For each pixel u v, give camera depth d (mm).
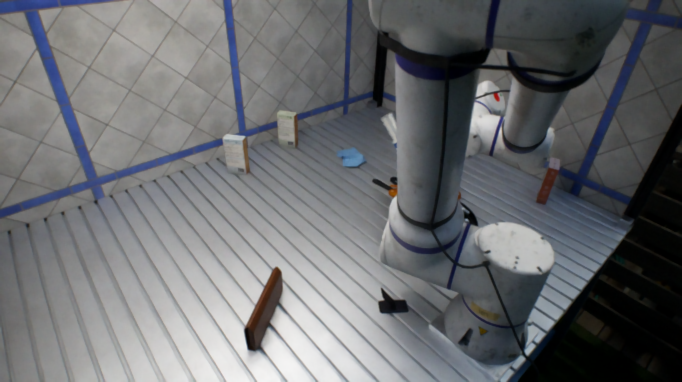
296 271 1151
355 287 1092
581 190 1472
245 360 902
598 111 1333
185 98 1438
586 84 1332
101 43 1182
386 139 1828
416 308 1038
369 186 1504
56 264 1124
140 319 982
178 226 1280
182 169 1560
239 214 1360
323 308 1030
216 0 1354
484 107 982
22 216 1245
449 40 452
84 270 1125
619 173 1348
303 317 1005
